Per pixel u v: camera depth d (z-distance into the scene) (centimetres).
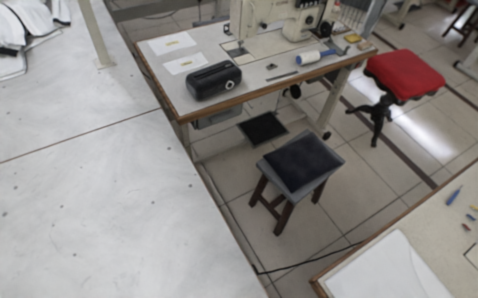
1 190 79.5
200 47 129.1
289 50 133.4
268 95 223.1
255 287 69.8
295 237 154.9
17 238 71.9
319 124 196.9
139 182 84.9
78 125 96.2
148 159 90.1
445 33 303.4
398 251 77.5
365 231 160.1
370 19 248.7
